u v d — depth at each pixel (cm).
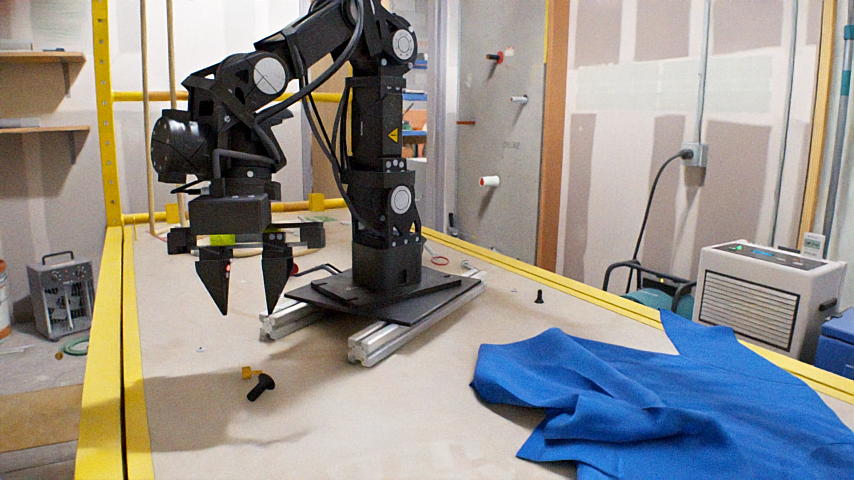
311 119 61.4
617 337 67.4
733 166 211.7
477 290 82.7
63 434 162.8
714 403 50.1
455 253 109.5
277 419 47.6
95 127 255.2
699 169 225.5
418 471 40.9
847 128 177.1
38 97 238.4
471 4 335.6
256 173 54.0
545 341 62.4
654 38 237.3
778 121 193.1
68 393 189.1
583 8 271.9
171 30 97.0
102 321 68.4
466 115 353.6
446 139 366.7
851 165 177.5
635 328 70.4
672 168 237.5
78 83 246.9
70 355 221.5
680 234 237.2
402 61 65.7
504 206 328.4
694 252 231.9
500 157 326.9
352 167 70.6
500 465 41.7
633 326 71.1
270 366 58.0
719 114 214.4
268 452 42.6
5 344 227.6
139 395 50.2
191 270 93.9
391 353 62.2
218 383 53.7
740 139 207.7
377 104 66.0
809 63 180.0
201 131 50.0
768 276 156.2
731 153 211.8
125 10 251.4
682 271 238.1
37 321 239.6
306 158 316.7
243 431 45.4
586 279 291.4
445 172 371.5
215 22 275.6
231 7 278.3
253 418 47.6
